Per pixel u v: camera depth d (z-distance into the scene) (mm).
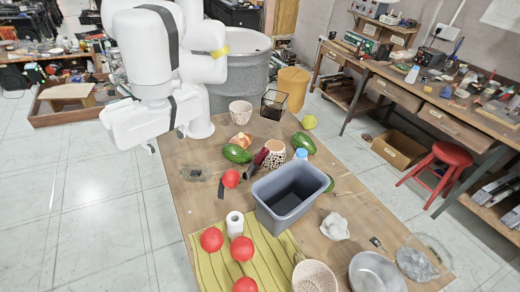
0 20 2975
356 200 801
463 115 1397
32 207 1602
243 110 1098
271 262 626
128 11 363
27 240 1439
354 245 680
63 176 1812
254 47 1808
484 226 1774
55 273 1319
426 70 1881
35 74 2452
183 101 497
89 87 2340
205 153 912
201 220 701
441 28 1989
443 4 1982
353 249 671
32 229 1491
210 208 734
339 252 661
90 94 2393
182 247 1481
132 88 422
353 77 2995
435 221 1773
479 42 1836
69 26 4266
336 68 3213
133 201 1698
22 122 2236
